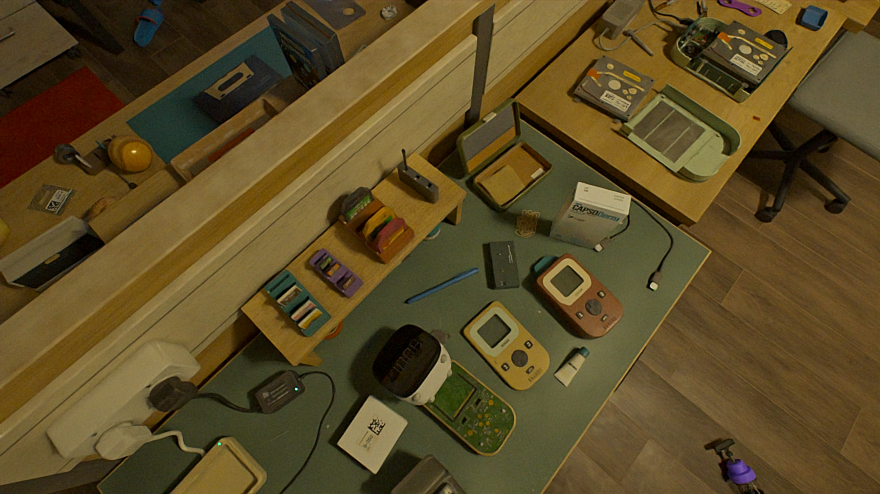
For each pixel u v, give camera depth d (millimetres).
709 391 1353
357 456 585
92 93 1821
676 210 777
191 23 1998
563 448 610
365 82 494
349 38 943
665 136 835
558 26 827
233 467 592
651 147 825
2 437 402
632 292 702
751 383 1363
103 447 453
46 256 674
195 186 439
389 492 588
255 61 894
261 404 608
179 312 487
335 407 632
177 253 421
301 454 607
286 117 474
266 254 550
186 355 522
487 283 708
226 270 504
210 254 473
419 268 719
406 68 518
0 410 392
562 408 632
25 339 377
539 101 873
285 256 591
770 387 1358
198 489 582
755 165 1690
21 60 1727
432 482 579
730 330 1430
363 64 505
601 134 841
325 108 479
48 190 789
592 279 680
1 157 1693
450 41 577
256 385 644
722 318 1446
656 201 798
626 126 815
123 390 457
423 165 666
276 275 606
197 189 438
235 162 451
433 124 681
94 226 563
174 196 434
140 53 1923
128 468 600
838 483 1252
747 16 972
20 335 378
